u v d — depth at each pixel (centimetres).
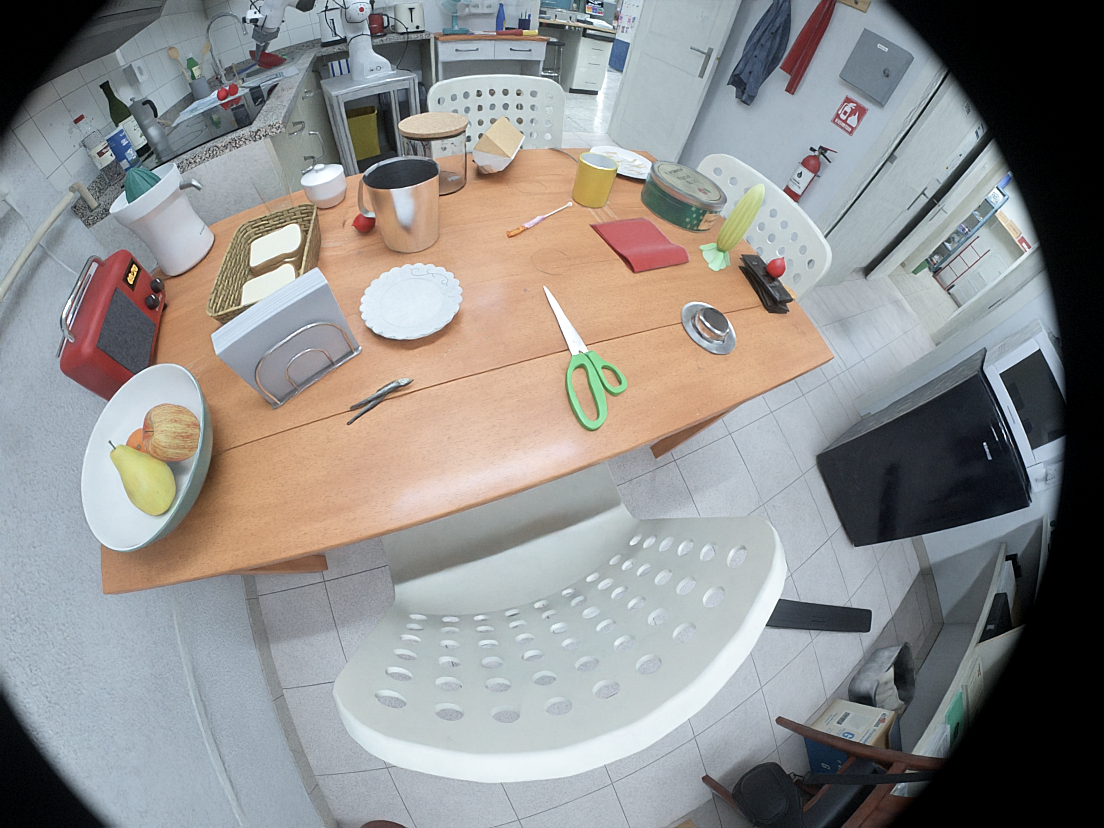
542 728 20.7
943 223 165.2
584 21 222.5
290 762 61.2
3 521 19.3
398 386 40.7
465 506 36.5
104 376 30.1
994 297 105.2
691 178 59.0
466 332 46.0
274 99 61.0
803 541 105.0
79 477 38.9
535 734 19.9
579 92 308.5
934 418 61.1
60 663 20.3
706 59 120.9
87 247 43.5
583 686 25.5
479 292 49.3
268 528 33.6
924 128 50.8
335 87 101.4
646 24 140.2
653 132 194.0
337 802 61.8
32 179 22.5
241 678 64.5
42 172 24.5
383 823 58.8
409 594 55.4
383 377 42.5
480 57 139.6
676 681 21.1
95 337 27.5
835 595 94.4
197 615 60.6
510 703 24.6
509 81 79.9
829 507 111.2
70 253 38.3
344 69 121.8
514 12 132.9
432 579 57.9
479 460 38.7
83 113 30.0
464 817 63.6
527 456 39.1
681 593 97.9
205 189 55.3
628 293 51.3
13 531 20.8
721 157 64.7
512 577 57.5
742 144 146.6
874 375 148.7
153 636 44.1
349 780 66.4
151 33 41.9
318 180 52.3
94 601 33.3
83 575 33.0
